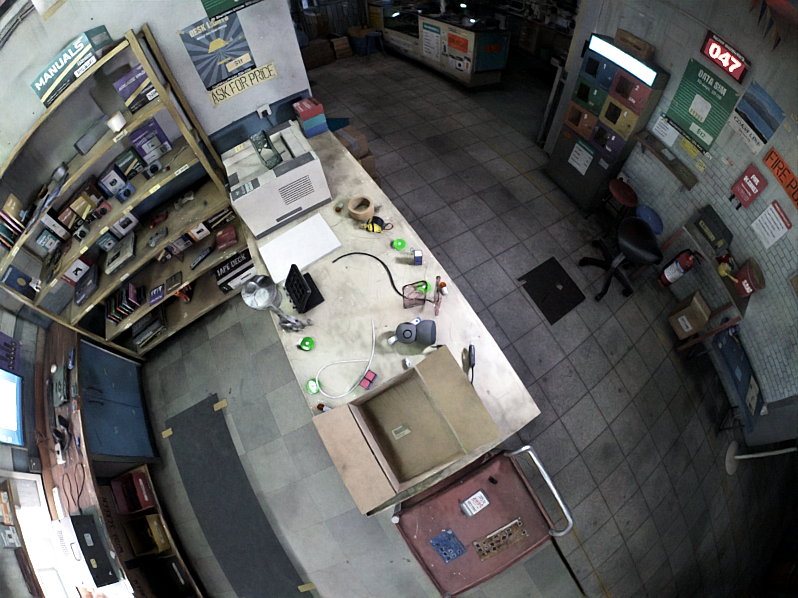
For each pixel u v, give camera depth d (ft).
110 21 1.483
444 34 8.867
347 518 4.844
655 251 4.362
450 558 2.504
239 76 3.739
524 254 6.846
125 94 2.327
